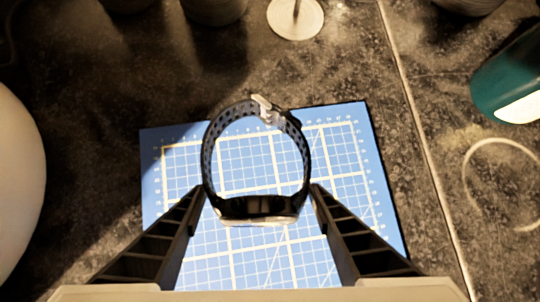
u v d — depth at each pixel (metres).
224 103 0.276
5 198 0.182
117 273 0.080
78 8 0.296
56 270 0.228
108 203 0.245
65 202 0.243
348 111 0.278
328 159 0.263
